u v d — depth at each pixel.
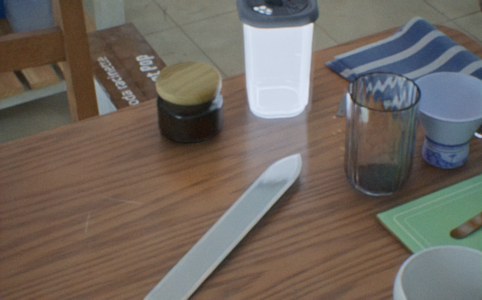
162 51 2.659
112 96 2.061
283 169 1.046
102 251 0.975
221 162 1.076
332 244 0.979
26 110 2.466
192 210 1.018
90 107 1.586
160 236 0.990
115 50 2.190
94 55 2.177
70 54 1.534
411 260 0.802
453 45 1.212
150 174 1.062
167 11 2.813
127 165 1.074
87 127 1.125
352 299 0.923
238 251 0.973
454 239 0.976
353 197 1.031
